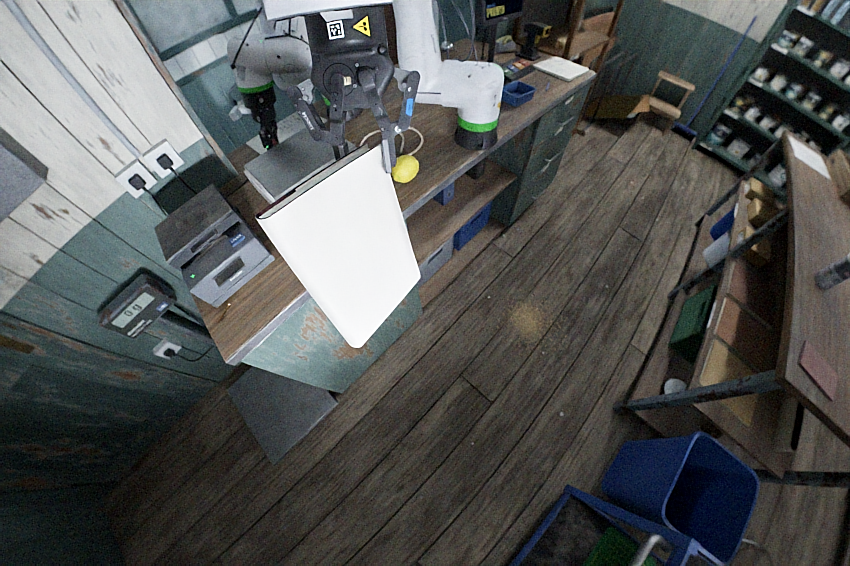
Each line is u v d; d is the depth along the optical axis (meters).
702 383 0.842
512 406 1.330
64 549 0.670
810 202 0.782
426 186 0.803
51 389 0.644
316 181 0.250
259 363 0.670
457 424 1.299
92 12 0.337
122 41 0.419
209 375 1.310
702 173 2.185
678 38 2.019
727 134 2.092
